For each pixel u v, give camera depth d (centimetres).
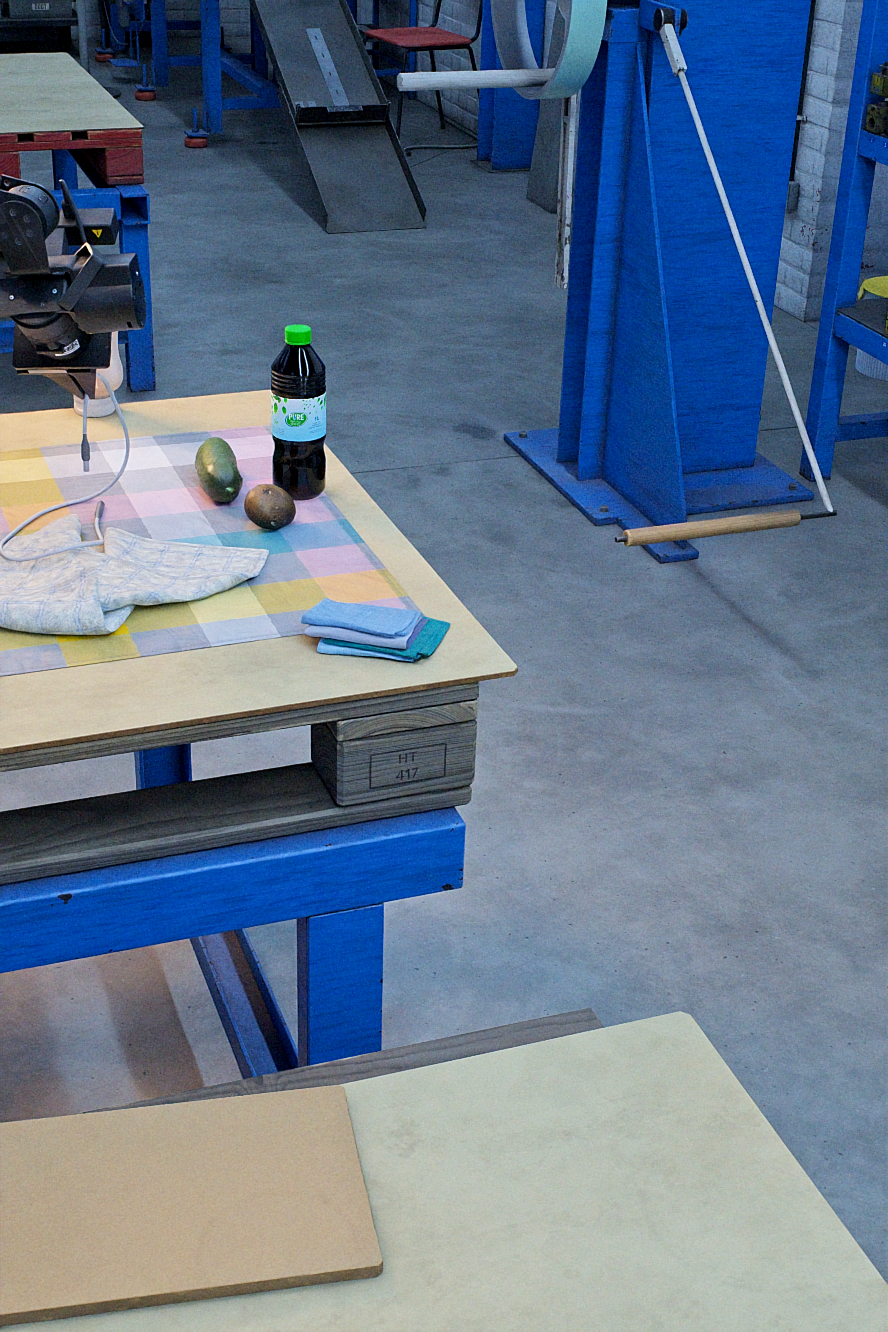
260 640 177.8
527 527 423.8
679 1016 159.4
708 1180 141.5
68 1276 129.2
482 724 339.9
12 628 176.8
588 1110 148.2
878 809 317.7
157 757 273.6
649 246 405.2
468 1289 130.9
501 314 575.4
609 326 428.3
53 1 954.9
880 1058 257.9
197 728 164.3
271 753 327.9
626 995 268.8
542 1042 155.7
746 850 304.6
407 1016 262.8
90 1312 127.6
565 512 432.6
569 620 380.6
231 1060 252.9
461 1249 134.3
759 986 271.8
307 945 177.4
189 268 610.9
